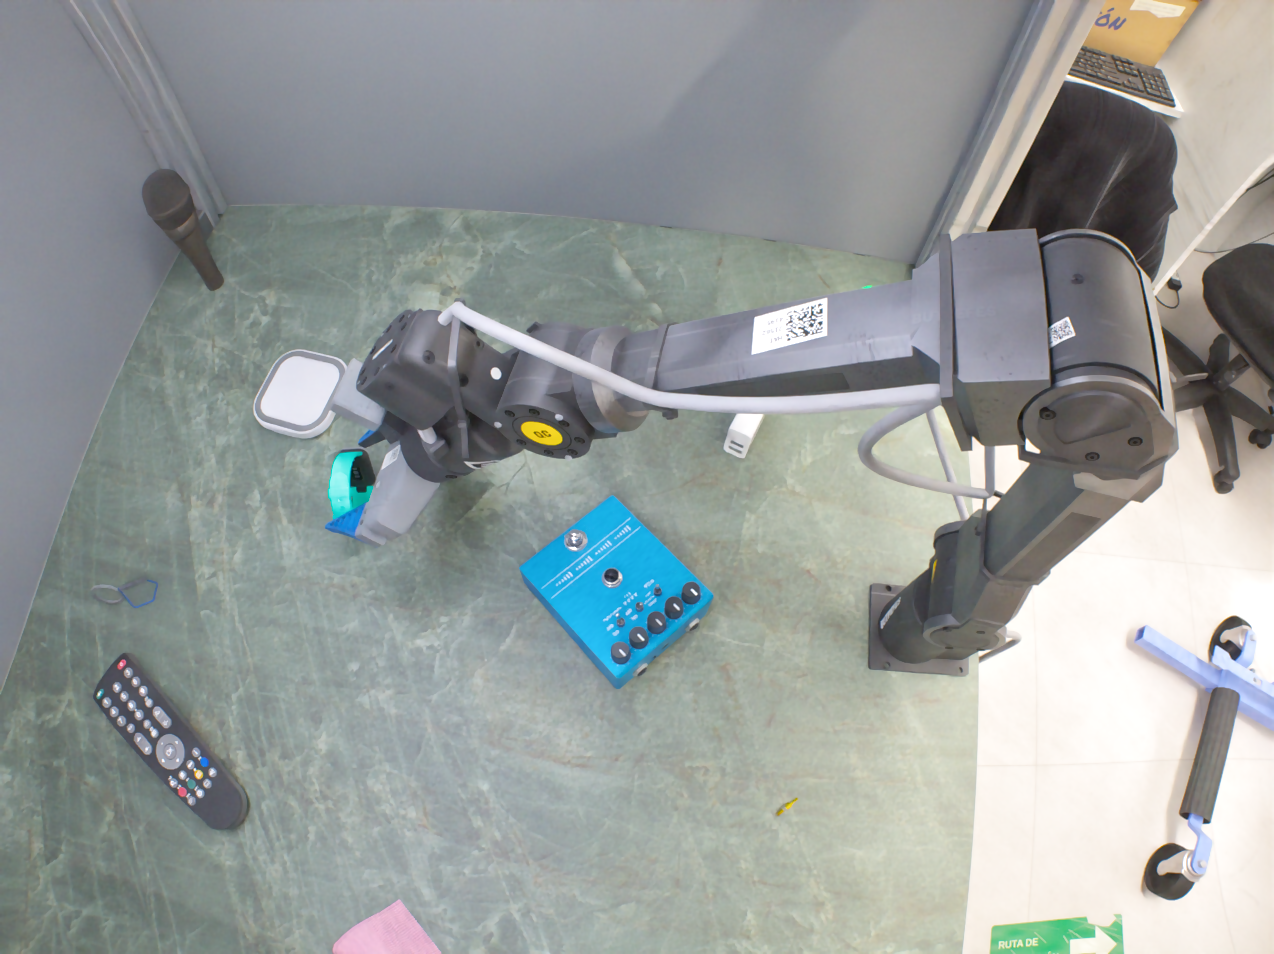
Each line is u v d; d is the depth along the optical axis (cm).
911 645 57.6
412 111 69.4
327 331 74.6
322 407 69.1
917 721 59.4
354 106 68.8
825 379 31.4
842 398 28.1
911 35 55.0
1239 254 151.1
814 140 67.9
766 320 33.1
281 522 65.2
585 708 59.4
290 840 53.0
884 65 58.5
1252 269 147.6
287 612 61.6
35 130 52.5
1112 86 129.7
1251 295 143.0
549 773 57.0
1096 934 123.6
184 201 64.2
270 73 64.4
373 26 59.6
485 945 50.5
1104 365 23.8
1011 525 40.3
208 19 57.7
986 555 43.8
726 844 54.9
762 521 67.0
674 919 52.1
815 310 31.7
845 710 59.8
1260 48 110.3
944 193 70.8
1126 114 99.9
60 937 47.3
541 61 63.1
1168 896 119.6
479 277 78.0
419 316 40.8
